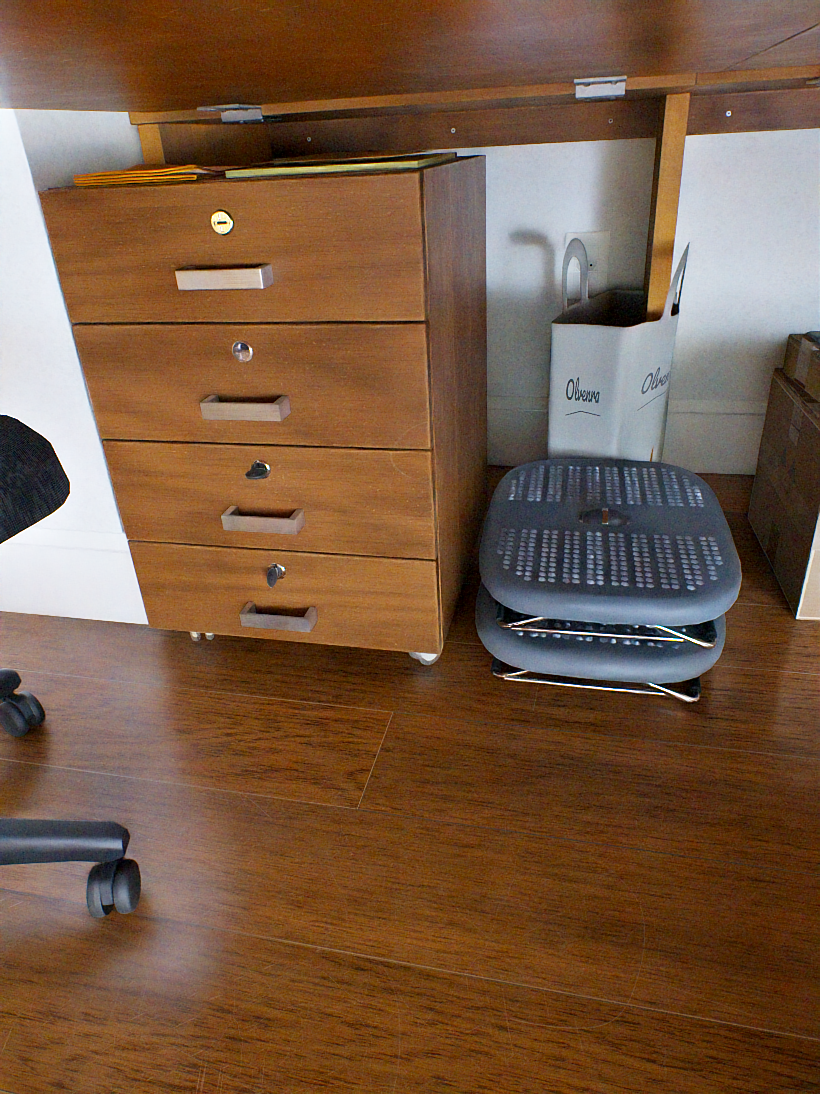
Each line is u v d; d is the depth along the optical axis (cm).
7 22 31.3
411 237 75.6
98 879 73.1
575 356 124.8
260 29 37.3
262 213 77.7
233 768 91.9
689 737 92.5
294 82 70.5
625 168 139.7
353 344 82.1
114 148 107.8
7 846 71.3
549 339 157.0
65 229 83.2
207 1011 66.2
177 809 86.6
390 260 77.1
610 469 122.8
